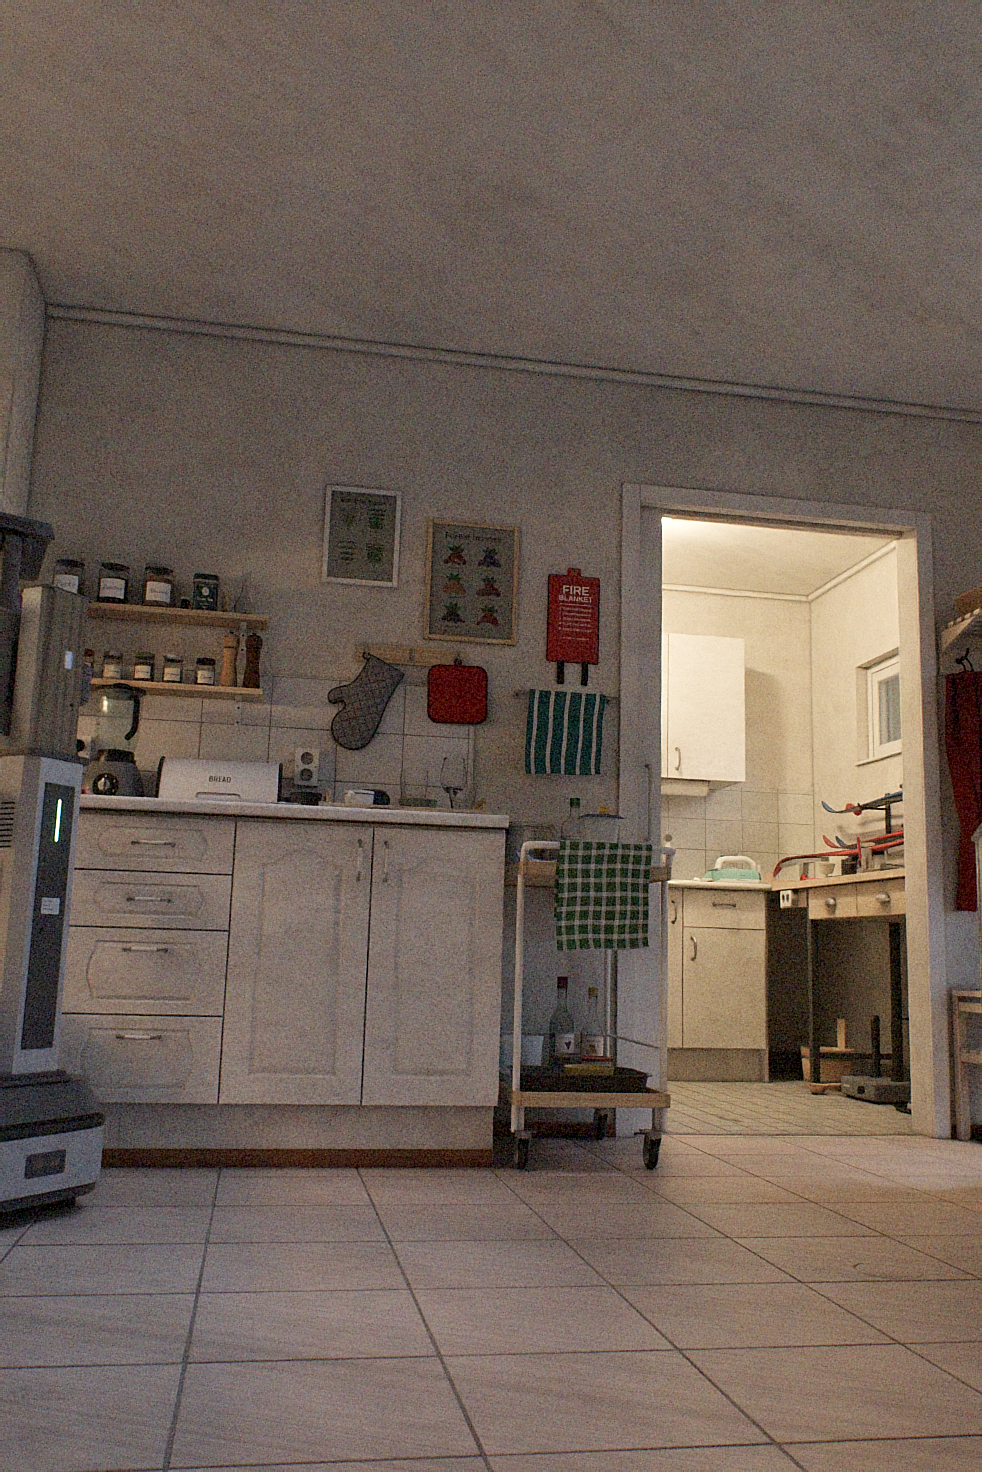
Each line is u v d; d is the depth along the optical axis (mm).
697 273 3567
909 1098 4884
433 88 2837
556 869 3177
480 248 3474
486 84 2819
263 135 3019
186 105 2920
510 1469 1304
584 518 4086
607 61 2735
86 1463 1288
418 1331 1771
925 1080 4019
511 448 4080
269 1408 1458
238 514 3876
